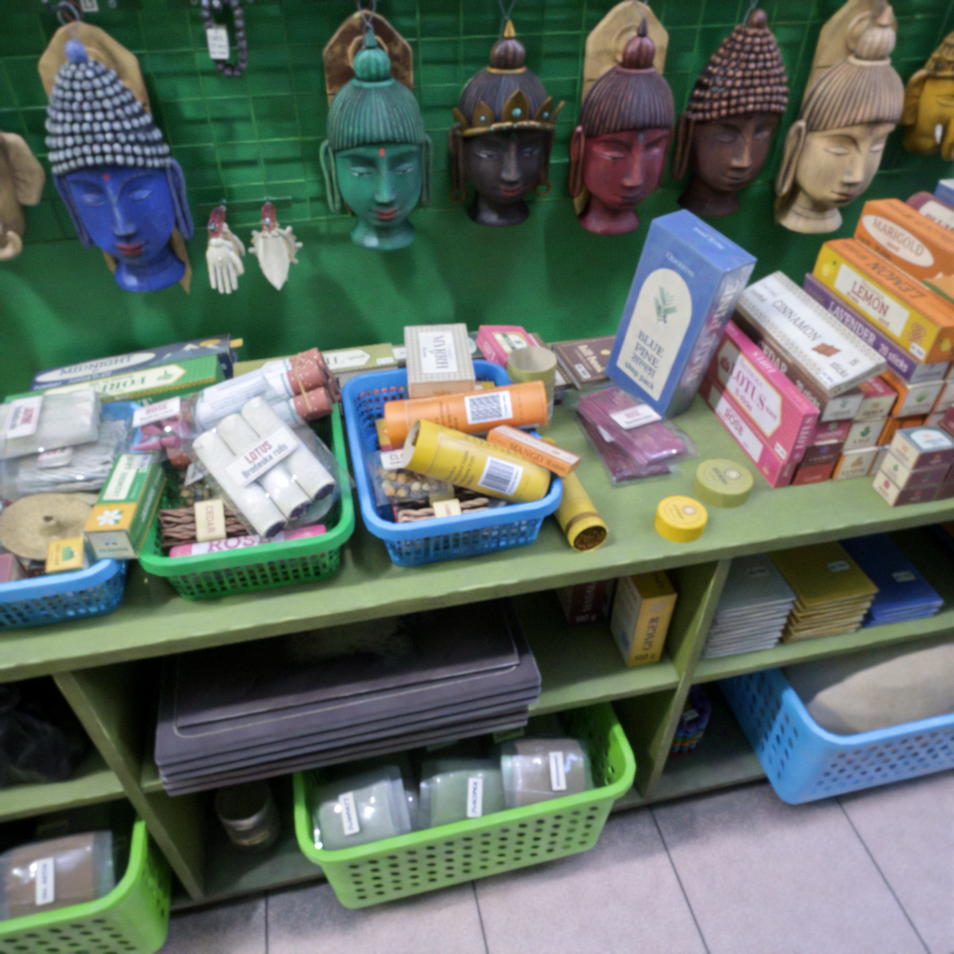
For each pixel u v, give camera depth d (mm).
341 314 1121
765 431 955
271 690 919
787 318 960
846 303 973
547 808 1038
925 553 1254
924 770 1318
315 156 971
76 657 765
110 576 750
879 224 966
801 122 1020
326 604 813
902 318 880
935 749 1249
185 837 1120
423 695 922
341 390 1037
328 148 913
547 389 993
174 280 967
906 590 1140
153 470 801
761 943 1187
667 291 952
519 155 946
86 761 973
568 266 1152
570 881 1257
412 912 1221
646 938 1192
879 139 1018
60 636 780
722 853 1292
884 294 903
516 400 875
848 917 1215
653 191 1086
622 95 911
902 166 1165
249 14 857
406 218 1012
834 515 919
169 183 896
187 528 795
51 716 938
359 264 1077
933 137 1082
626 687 1057
